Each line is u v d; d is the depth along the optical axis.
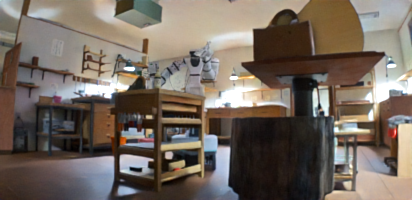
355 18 1.056
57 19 4.340
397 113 3.247
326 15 1.121
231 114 5.523
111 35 5.426
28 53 3.255
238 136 0.957
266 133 0.856
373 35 4.629
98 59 4.465
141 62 5.304
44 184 1.621
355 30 1.052
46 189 1.507
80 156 3.183
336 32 1.092
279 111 4.960
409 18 3.456
